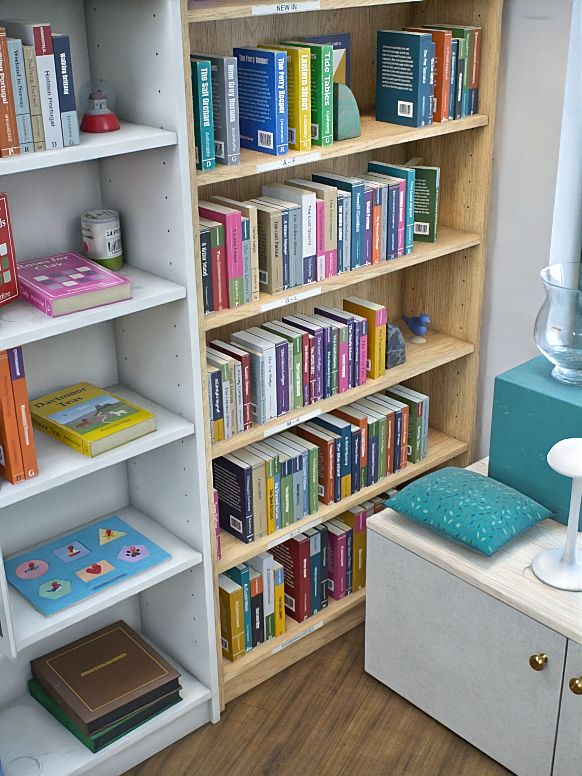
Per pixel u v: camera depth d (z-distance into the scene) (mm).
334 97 2175
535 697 2137
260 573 2455
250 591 2441
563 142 2416
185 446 2151
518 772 2244
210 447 2170
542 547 2265
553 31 2337
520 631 2114
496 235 2626
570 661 2033
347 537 2625
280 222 2146
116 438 2005
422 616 2336
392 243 2389
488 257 2666
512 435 2373
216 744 2364
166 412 2147
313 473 2452
